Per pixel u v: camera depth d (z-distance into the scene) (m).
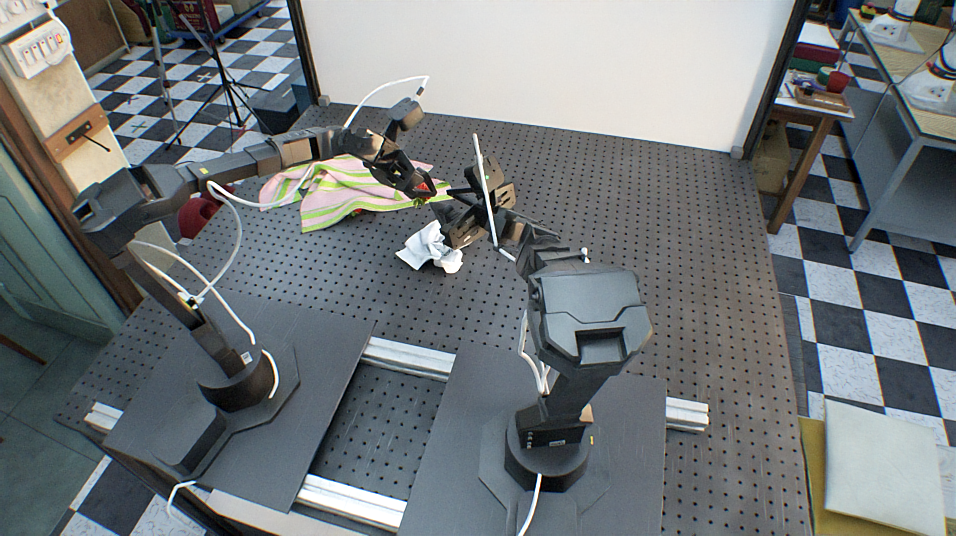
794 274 2.307
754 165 2.345
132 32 4.264
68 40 1.199
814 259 2.368
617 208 1.298
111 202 0.587
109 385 0.968
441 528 0.744
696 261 1.166
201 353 0.869
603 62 1.374
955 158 2.559
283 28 4.419
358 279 1.153
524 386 0.908
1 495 1.636
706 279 1.128
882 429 1.443
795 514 0.773
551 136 1.525
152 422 0.865
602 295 0.473
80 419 0.914
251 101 3.523
